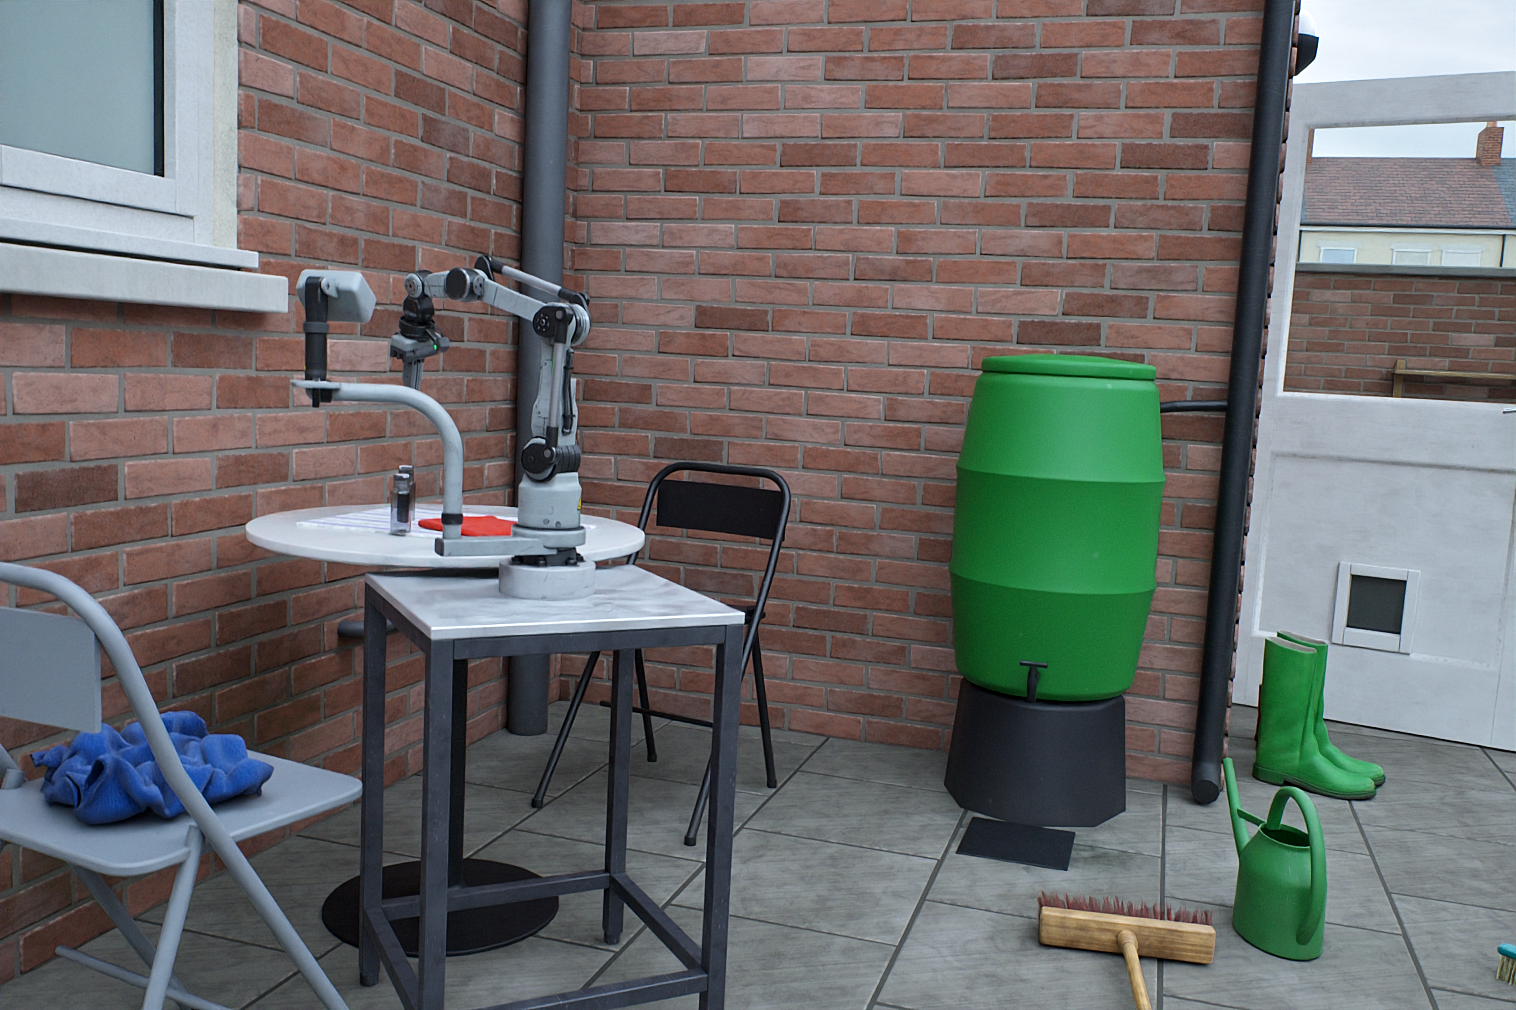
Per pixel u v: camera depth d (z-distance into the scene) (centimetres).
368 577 205.6
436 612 179.5
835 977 226.5
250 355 251.0
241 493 252.1
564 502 194.0
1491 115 383.9
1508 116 382.0
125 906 232.4
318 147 265.3
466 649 172.2
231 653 253.0
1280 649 345.8
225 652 251.3
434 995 176.4
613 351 379.8
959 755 324.1
